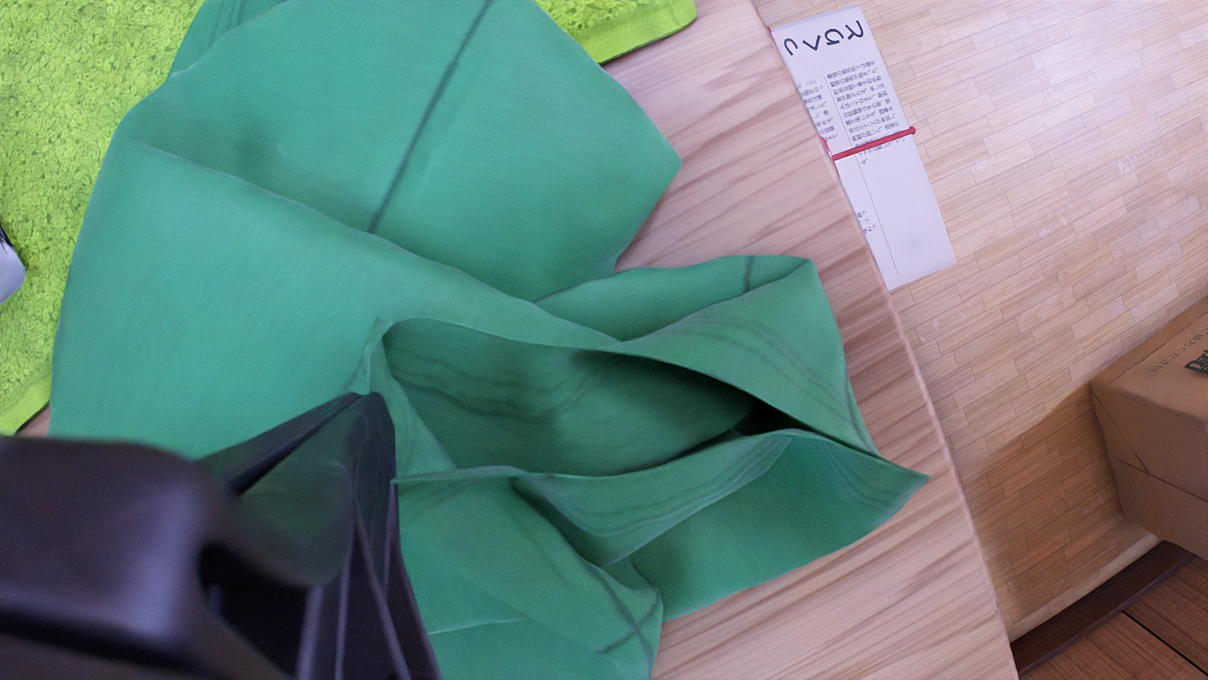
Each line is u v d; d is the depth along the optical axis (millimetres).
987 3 899
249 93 165
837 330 184
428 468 162
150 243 153
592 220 168
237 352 162
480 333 157
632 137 163
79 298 161
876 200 795
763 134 188
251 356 162
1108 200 952
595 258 174
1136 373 919
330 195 169
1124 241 963
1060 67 918
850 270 194
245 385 165
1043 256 957
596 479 150
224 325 159
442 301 162
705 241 191
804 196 191
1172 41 921
